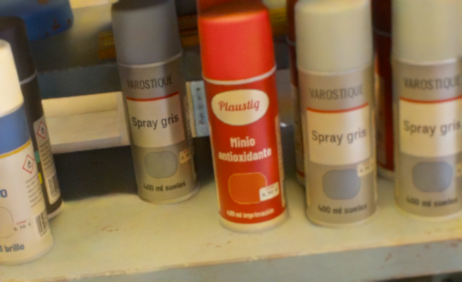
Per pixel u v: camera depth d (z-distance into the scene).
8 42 0.817
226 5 0.767
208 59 0.750
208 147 1.000
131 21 0.809
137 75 0.831
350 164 0.761
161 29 0.814
